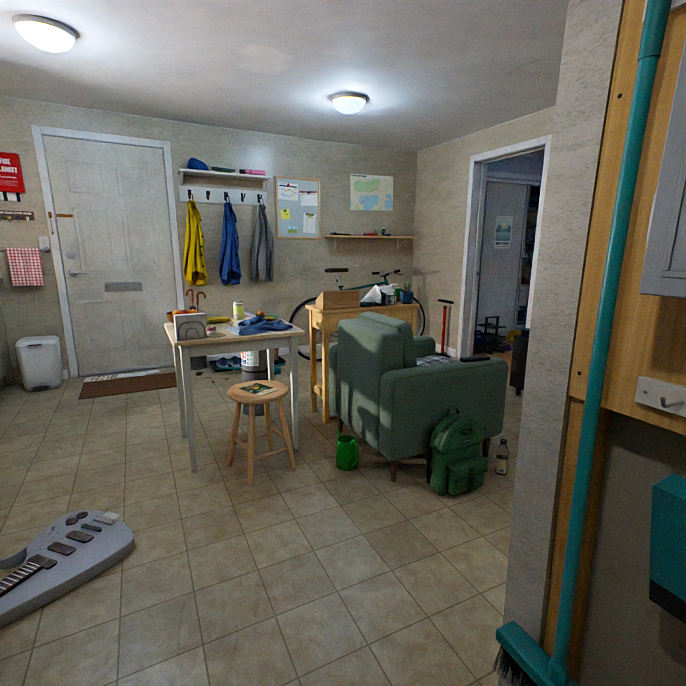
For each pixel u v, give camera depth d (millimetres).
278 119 3828
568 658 965
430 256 5030
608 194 740
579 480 772
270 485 2218
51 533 1790
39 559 1636
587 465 760
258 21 2181
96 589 1569
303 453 2557
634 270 714
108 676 1264
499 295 5705
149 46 2482
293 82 2965
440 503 2076
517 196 5492
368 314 2520
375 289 2984
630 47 694
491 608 1491
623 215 669
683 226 544
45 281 3741
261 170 4339
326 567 1664
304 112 3619
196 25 2234
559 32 2294
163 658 1313
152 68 2784
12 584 1516
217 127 4087
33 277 3628
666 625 813
